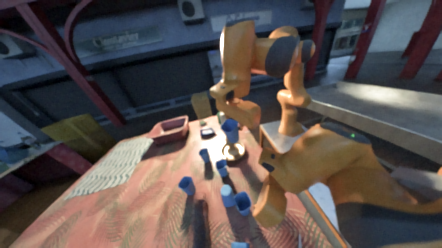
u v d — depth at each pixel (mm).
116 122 3892
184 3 3223
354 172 159
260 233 362
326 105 1073
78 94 4031
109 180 697
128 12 3252
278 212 210
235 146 753
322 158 167
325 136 166
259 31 4370
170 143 965
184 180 527
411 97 986
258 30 4343
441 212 76
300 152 197
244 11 3926
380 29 9144
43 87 3653
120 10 3169
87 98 4169
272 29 4440
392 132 666
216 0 3599
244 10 3911
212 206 466
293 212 395
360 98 1215
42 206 1350
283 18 4325
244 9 3896
